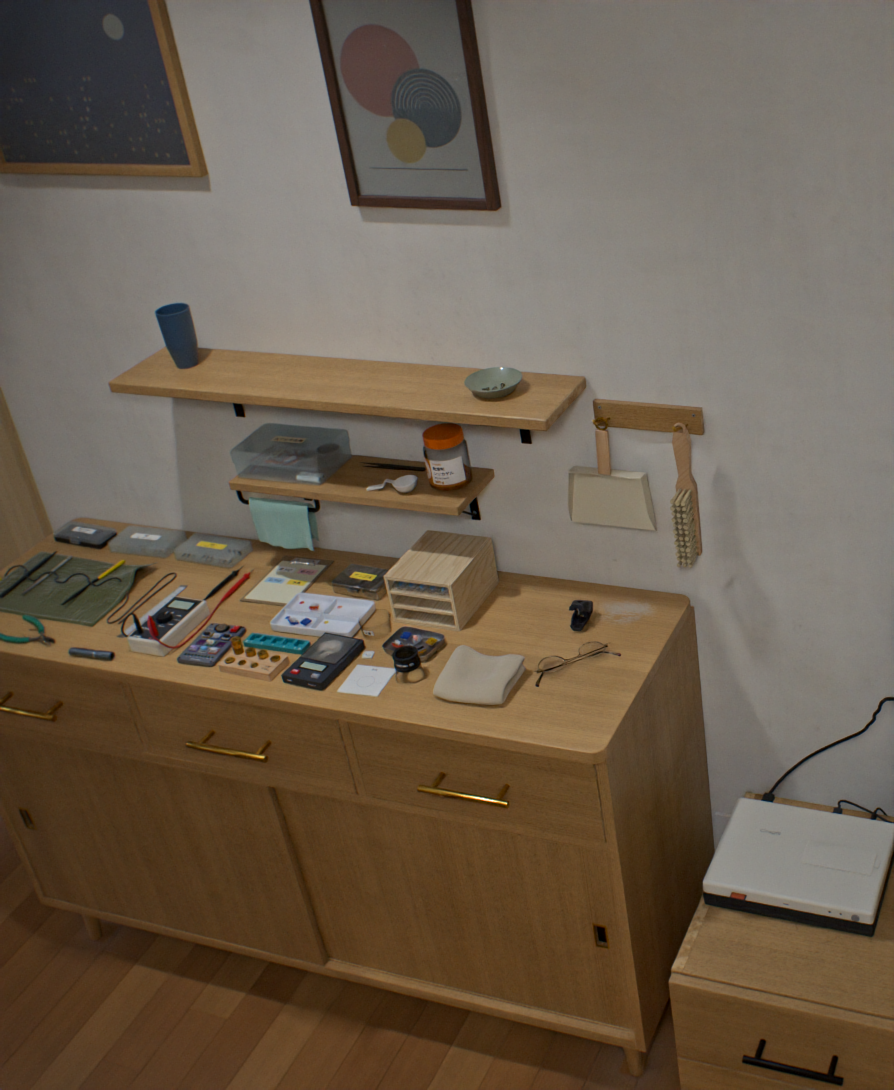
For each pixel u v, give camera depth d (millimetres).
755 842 2091
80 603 2294
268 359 2193
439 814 2061
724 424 2019
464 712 1968
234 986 2551
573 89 1819
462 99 1867
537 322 2029
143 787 2282
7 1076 2395
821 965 1941
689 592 2207
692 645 2227
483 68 1844
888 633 2124
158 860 2385
